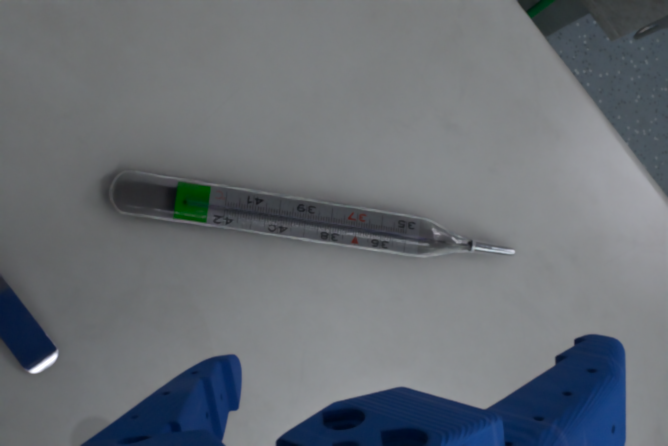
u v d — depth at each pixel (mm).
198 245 252
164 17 256
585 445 135
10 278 235
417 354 270
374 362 265
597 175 298
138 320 245
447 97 283
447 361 273
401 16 280
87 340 240
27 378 234
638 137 1487
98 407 239
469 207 281
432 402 118
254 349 254
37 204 239
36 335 234
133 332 244
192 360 248
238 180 258
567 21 1296
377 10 278
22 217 238
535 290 285
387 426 108
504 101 289
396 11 280
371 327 266
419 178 276
